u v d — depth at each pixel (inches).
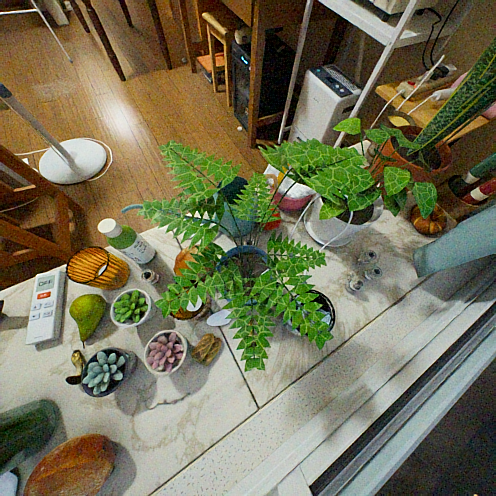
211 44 53.98
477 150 33.36
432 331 16.30
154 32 78.01
